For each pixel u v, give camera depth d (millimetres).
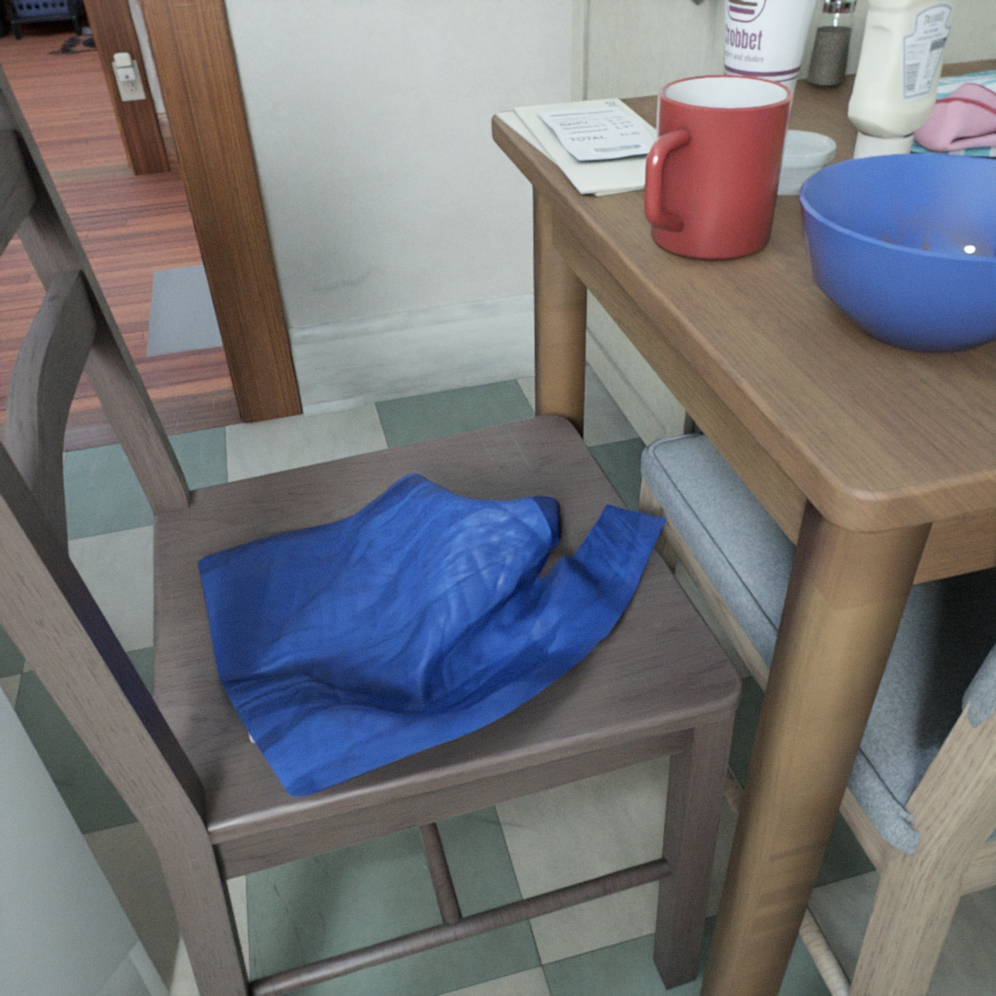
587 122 820
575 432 978
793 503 532
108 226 2763
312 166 1619
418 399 1915
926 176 541
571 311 960
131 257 2567
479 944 1005
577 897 828
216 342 2144
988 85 831
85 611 499
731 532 794
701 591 879
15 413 564
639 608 765
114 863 1097
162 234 2697
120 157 3301
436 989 969
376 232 1719
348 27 1505
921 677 659
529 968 984
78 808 1159
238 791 637
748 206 575
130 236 2692
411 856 1091
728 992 783
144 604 1451
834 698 546
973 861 585
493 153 1688
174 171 3155
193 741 672
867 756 621
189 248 2605
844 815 686
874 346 504
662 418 1479
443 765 648
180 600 791
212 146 1541
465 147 1668
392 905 1044
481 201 1735
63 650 493
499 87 1622
